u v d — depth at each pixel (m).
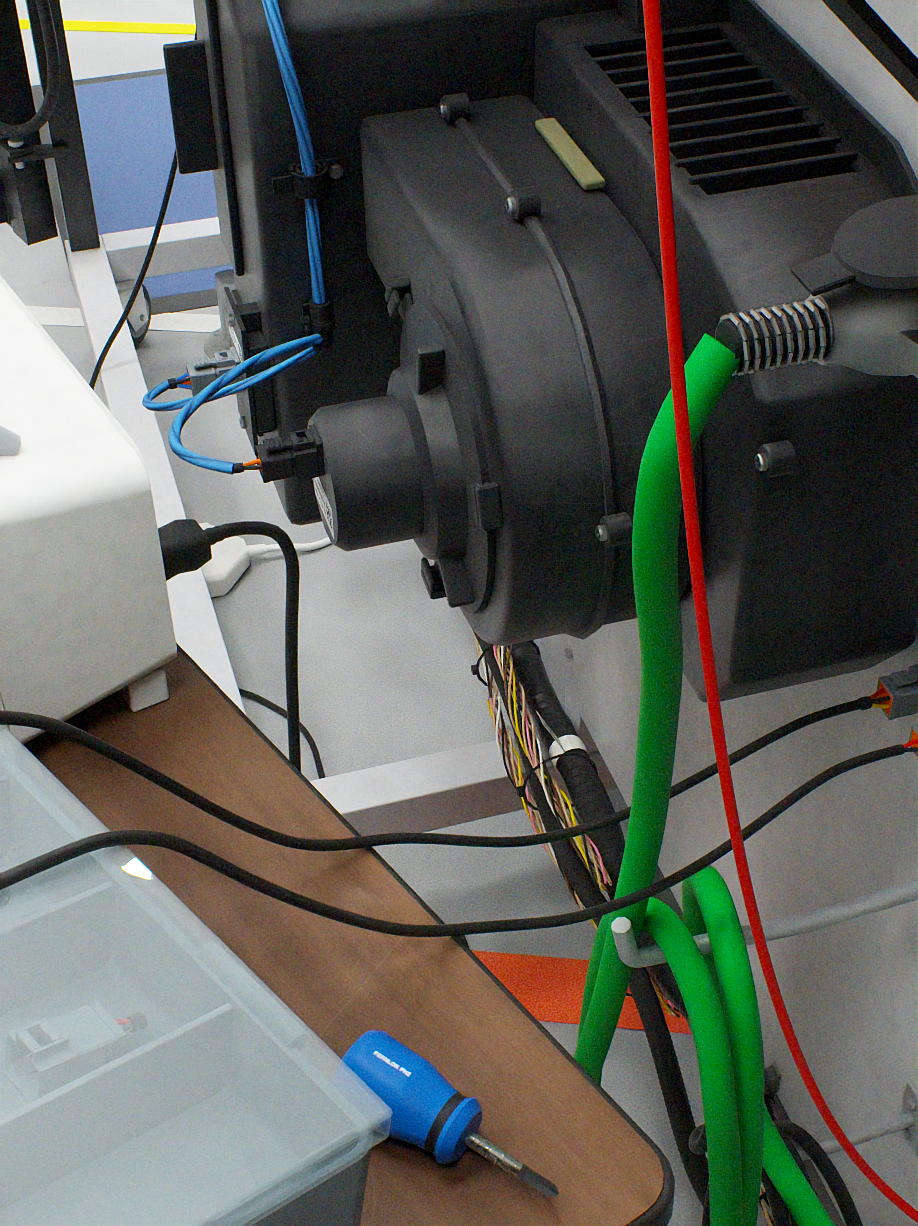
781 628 0.861
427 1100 0.661
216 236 2.444
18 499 0.759
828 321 0.607
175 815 0.816
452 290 0.848
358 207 1.013
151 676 0.861
